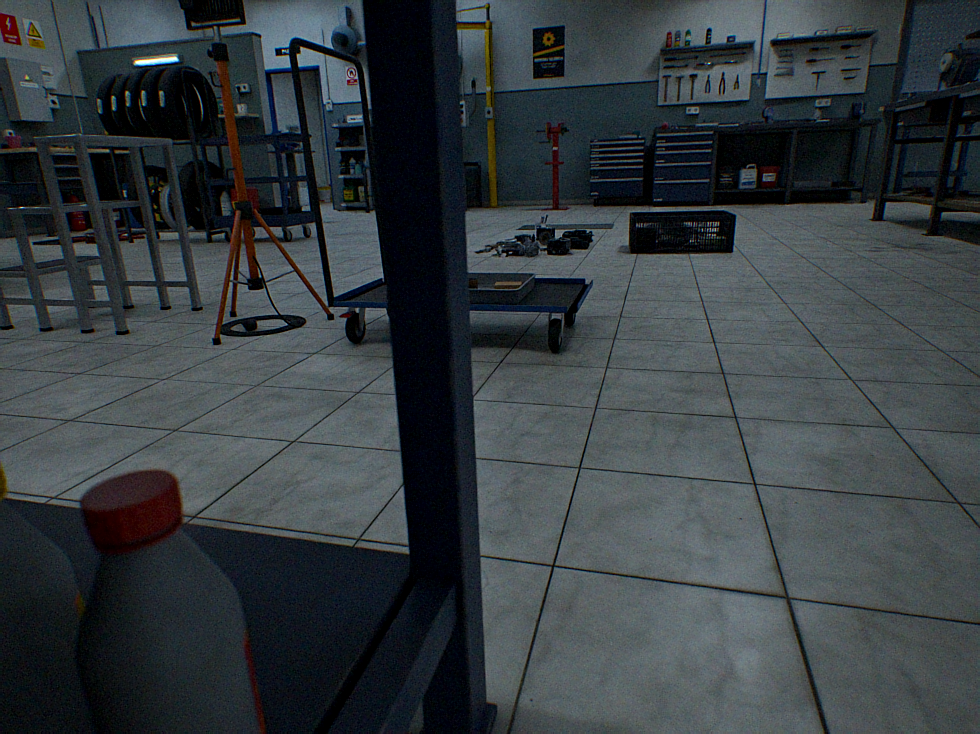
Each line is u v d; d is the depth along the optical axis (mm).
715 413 1350
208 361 1876
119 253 2631
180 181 5129
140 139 2262
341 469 1159
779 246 3847
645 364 1696
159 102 4925
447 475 488
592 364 1712
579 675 671
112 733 274
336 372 1726
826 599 772
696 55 7592
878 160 7455
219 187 5568
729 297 2479
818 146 7576
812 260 3285
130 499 264
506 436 1274
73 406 1539
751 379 1550
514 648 712
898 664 670
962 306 2197
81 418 1458
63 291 3195
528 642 720
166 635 268
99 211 2116
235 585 524
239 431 1350
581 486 1065
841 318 2097
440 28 396
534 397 1484
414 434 484
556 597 793
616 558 867
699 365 1670
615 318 2211
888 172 4959
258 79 6791
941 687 639
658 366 1675
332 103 9040
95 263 2559
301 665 436
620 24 7739
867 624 728
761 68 7483
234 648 295
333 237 5412
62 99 7122
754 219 5606
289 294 2887
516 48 8146
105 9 7605
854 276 2811
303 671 431
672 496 1022
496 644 719
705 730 601
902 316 2093
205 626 280
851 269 2985
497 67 8282
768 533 914
